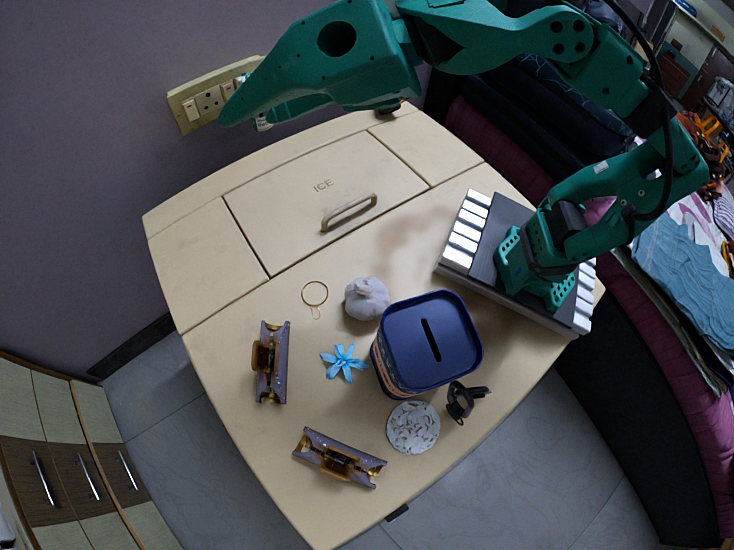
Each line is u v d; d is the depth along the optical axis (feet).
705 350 1.207
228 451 2.393
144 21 0.774
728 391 1.141
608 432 2.370
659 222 1.485
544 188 2.024
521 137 1.865
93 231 1.442
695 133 2.067
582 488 2.270
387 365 0.795
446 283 1.207
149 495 2.055
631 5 2.146
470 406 0.744
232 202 1.336
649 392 1.734
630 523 1.940
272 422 0.944
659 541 1.646
